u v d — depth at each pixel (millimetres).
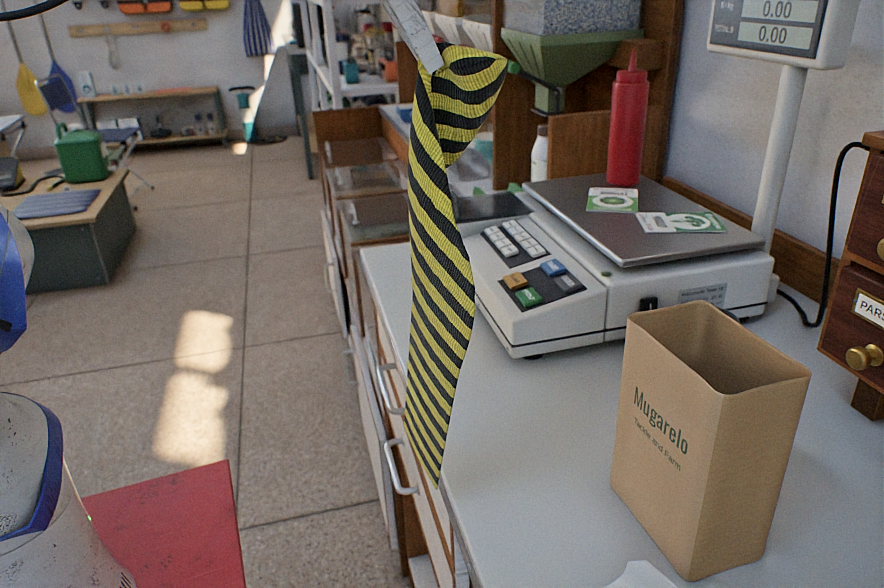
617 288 789
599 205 968
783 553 539
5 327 454
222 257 3468
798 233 976
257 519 1786
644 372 522
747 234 852
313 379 2392
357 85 2850
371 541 1702
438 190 423
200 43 5526
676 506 510
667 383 492
